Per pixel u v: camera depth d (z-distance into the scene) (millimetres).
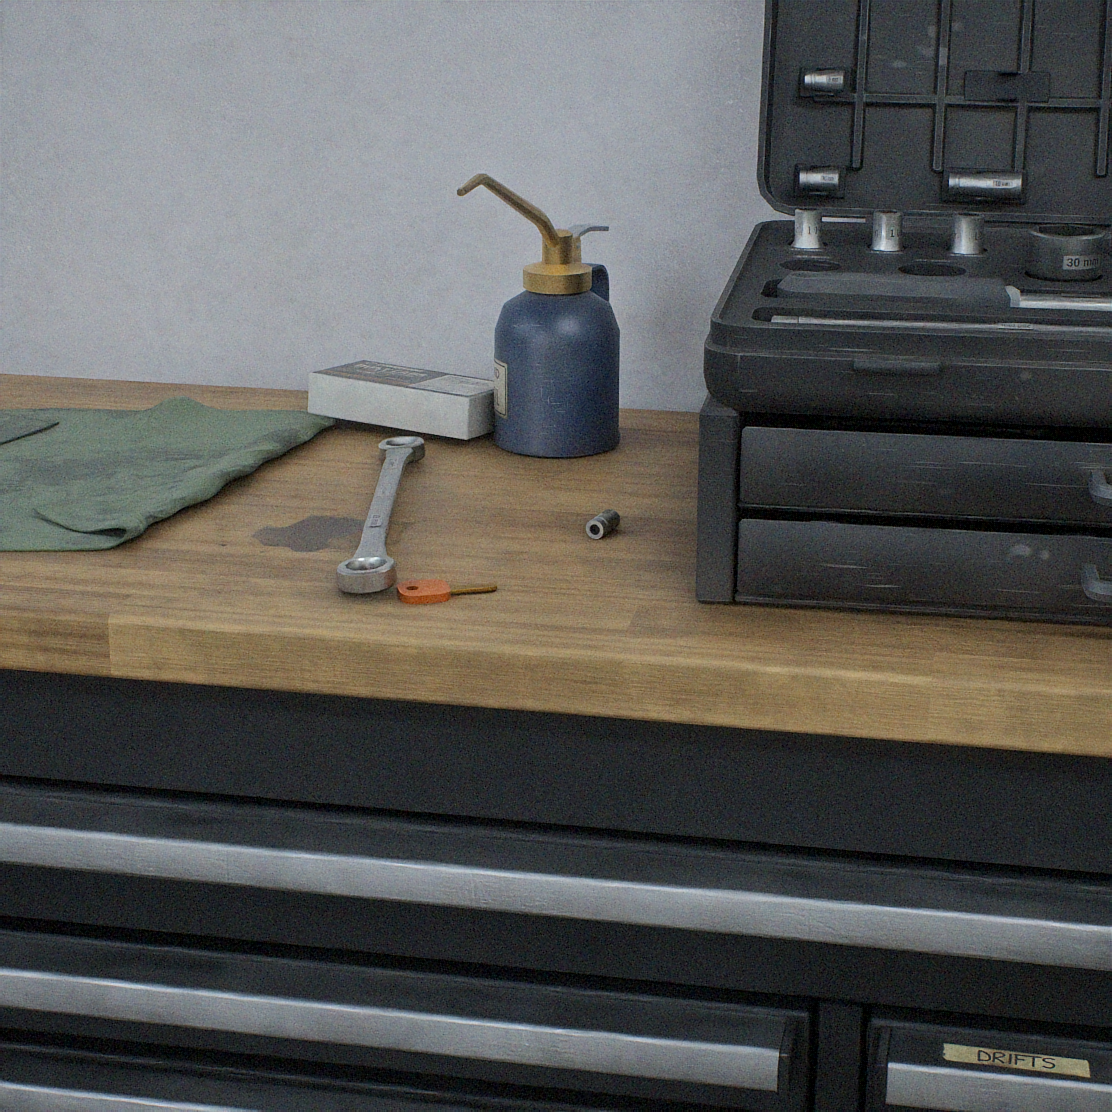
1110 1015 1204
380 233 1684
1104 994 1201
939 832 1194
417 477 1477
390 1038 1251
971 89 1490
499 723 1225
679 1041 1221
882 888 1191
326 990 1268
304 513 1406
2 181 1729
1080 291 1308
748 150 1613
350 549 1343
